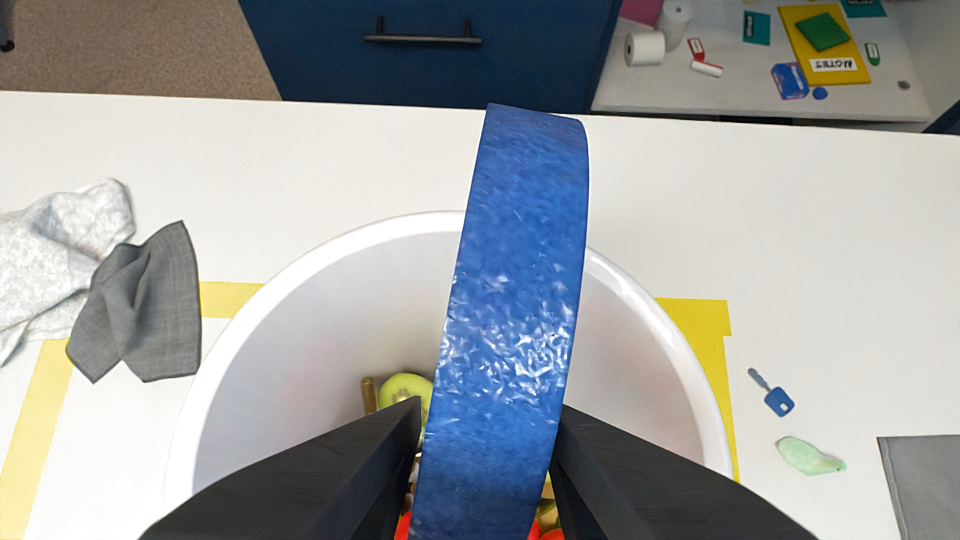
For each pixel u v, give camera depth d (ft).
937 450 1.765
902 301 1.969
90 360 1.845
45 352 1.860
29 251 1.806
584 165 0.407
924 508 1.702
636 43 3.446
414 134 2.200
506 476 0.360
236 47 5.439
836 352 1.897
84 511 1.682
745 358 1.886
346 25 2.836
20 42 5.439
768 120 4.650
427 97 3.321
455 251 1.168
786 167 2.168
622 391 1.248
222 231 2.035
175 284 1.951
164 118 2.214
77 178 2.109
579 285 0.359
